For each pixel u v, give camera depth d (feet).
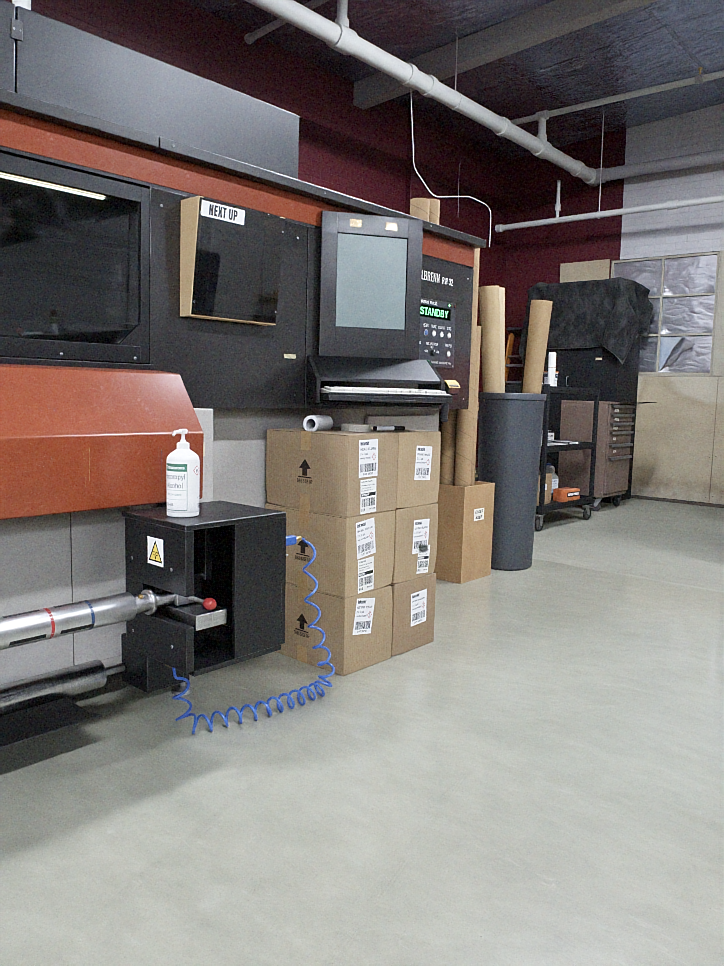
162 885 4.845
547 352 24.968
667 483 24.618
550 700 8.077
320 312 9.210
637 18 17.827
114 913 4.557
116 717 7.361
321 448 8.614
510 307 28.152
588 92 21.987
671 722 7.562
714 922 4.589
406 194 23.310
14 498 5.829
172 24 16.621
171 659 6.221
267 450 9.225
